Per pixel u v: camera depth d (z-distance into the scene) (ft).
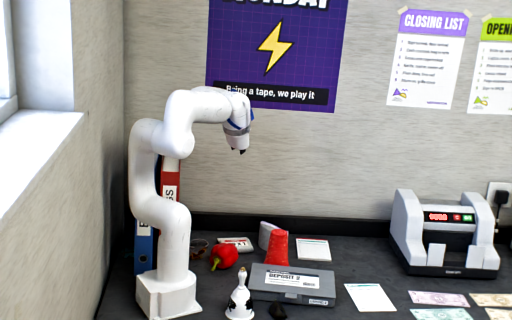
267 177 7.212
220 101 5.483
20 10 4.132
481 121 7.179
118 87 6.379
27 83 4.275
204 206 7.269
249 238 7.176
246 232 7.318
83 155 4.745
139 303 5.676
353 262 6.824
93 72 5.009
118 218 6.825
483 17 6.818
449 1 6.744
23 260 3.336
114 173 6.360
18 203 2.948
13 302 3.215
